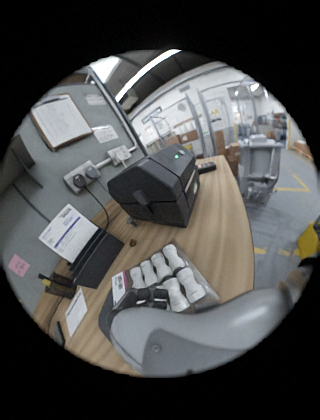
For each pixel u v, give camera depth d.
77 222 0.221
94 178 0.332
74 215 0.217
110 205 0.436
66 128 0.189
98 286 0.181
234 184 0.221
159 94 1.661
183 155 0.192
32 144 0.108
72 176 0.257
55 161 0.206
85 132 0.260
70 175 0.249
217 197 0.222
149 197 0.172
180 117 2.233
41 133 0.115
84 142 0.284
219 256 0.126
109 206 0.432
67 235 0.194
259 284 0.389
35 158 0.137
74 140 0.246
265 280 0.375
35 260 0.147
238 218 0.151
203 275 0.118
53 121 0.132
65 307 0.144
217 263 0.120
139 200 0.181
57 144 0.184
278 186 0.770
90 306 0.138
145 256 0.198
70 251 0.191
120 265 0.208
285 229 0.469
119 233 0.323
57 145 0.186
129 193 0.199
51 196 0.215
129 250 0.235
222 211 0.184
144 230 0.268
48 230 0.156
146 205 0.189
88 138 0.294
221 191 0.229
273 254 0.450
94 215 0.368
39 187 0.173
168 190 0.132
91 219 0.356
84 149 0.293
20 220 0.116
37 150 0.133
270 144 0.347
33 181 0.150
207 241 0.156
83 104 0.206
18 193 0.106
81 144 0.276
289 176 0.679
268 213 0.701
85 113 0.237
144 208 0.205
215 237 0.153
